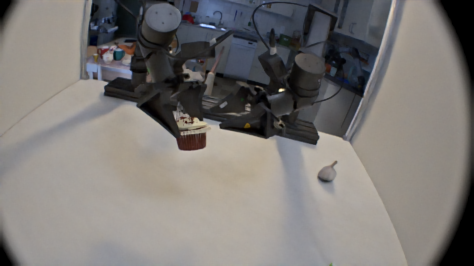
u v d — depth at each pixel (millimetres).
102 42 4246
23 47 456
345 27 2350
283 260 394
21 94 514
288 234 456
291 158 721
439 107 416
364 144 812
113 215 396
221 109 446
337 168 728
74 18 680
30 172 394
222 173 590
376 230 492
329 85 2201
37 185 375
